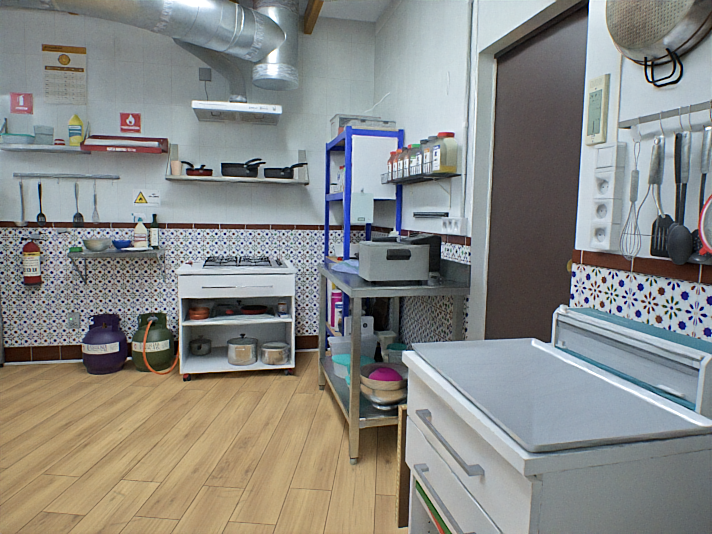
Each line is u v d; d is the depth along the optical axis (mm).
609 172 1314
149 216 3527
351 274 2498
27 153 3291
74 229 3412
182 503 1837
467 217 2228
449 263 2370
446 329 2461
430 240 2235
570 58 1651
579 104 1609
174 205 3561
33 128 3284
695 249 1064
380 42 3635
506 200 2070
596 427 856
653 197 1141
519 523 790
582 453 770
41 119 3290
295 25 3146
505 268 2081
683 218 1081
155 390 2990
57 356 3469
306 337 3905
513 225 2017
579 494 779
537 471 753
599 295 1391
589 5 1427
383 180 3073
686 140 1063
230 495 1899
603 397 1001
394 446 2334
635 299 1260
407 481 1408
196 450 2252
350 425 2139
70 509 1775
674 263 1134
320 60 3707
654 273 1191
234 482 1992
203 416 2629
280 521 1744
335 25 3713
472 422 917
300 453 2248
